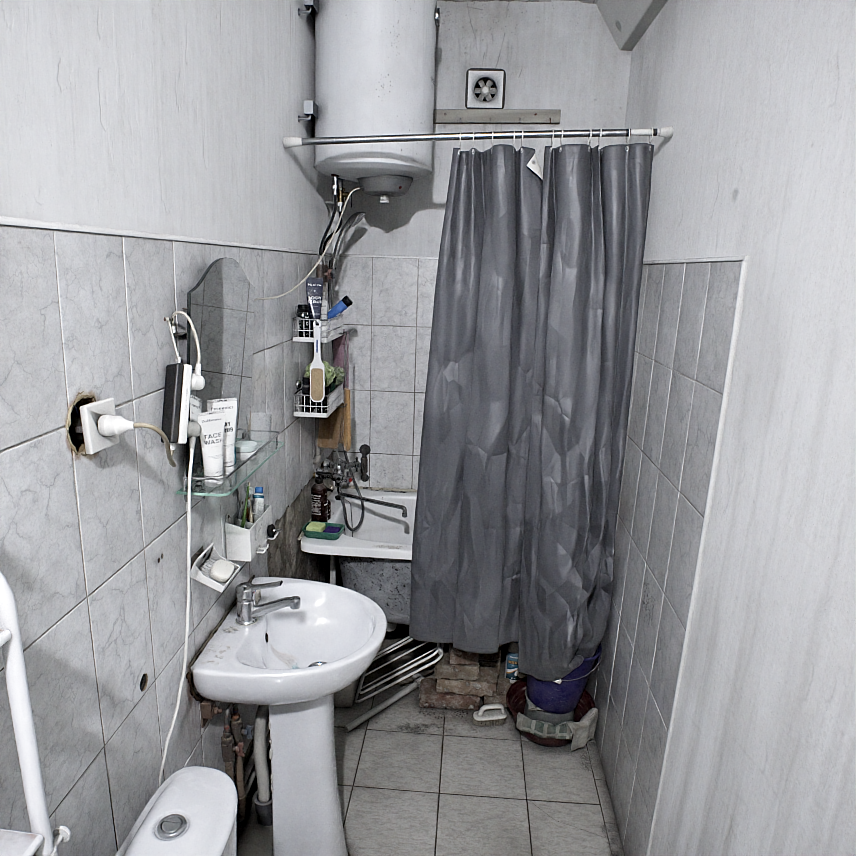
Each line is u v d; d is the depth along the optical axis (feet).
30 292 3.060
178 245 4.609
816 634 3.492
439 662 8.894
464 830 6.940
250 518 6.072
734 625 4.545
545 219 7.054
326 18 7.325
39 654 3.244
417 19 7.316
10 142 2.899
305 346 8.364
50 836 2.350
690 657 5.335
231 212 5.670
